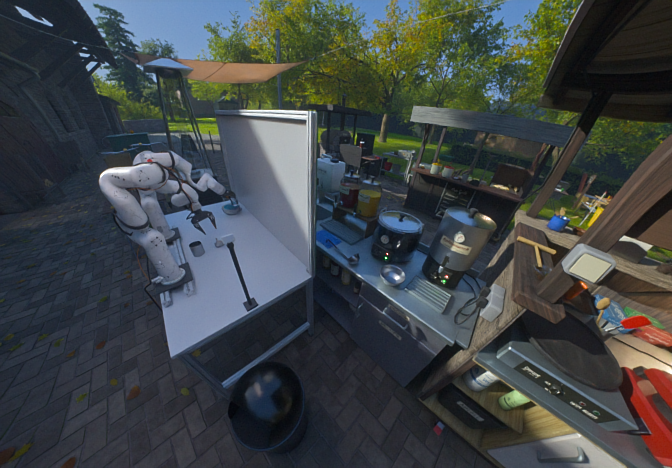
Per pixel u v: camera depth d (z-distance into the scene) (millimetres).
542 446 588
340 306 1695
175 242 1176
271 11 21446
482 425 840
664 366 626
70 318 1304
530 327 638
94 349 1161
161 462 784
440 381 881
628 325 612
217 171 5352
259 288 991
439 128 39857
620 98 766
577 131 783
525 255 667
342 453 944
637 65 601
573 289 914
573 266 375
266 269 1118
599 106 694
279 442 600
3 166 2324
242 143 1280
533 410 698
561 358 534
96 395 946
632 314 785
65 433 794
